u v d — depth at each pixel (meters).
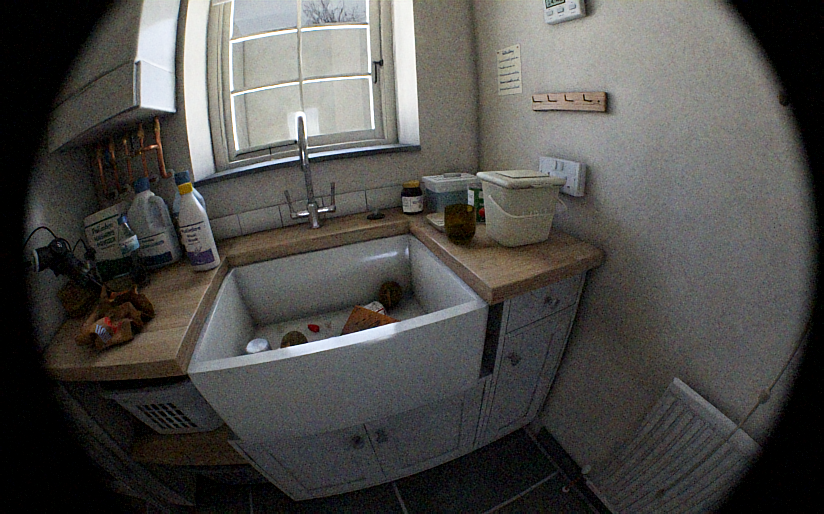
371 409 0.525
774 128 0.162
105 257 0.530
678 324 0.435
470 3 0.813
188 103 0.640
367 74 1.059
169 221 0.646
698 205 0.365
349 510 0.725
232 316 0.622
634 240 0.535
